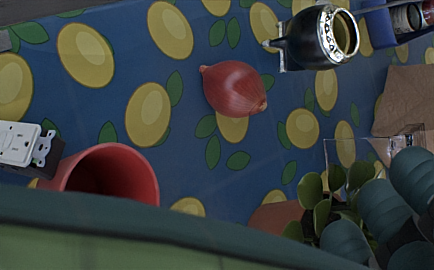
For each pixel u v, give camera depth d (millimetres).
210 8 690
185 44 660
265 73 751
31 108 524
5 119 505
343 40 725
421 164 110
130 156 496
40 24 534
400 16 901
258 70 742
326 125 837
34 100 526
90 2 1406
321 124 828
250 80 628
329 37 660
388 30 901
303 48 682
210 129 678
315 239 614
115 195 543
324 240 152
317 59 681
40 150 448
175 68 648
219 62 655
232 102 627
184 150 650
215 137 683
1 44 504
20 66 518
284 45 746
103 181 551
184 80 656
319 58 679
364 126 909
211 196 673
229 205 691
